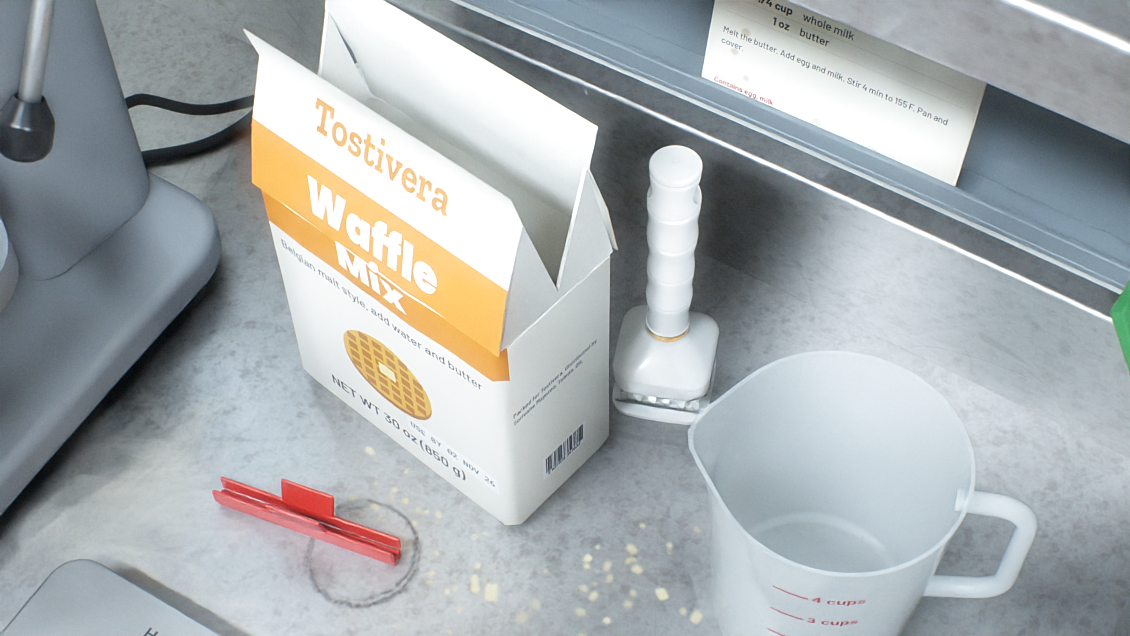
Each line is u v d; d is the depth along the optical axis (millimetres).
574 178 721
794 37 812
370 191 729
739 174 901
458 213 696
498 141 757
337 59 789
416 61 737
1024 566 832
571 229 714
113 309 904
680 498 865
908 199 863
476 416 782
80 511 867
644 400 902
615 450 885
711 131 898
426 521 859
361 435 895
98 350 886
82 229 914
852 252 891
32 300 910
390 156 711
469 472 835
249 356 932
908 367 916
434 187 700
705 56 850
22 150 766
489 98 715
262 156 775
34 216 876
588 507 863
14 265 778
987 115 788
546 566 841
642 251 975
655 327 859
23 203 866
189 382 921
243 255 980
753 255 945
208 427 901
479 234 693
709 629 815
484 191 671
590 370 810
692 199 778
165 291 915
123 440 896
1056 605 817
